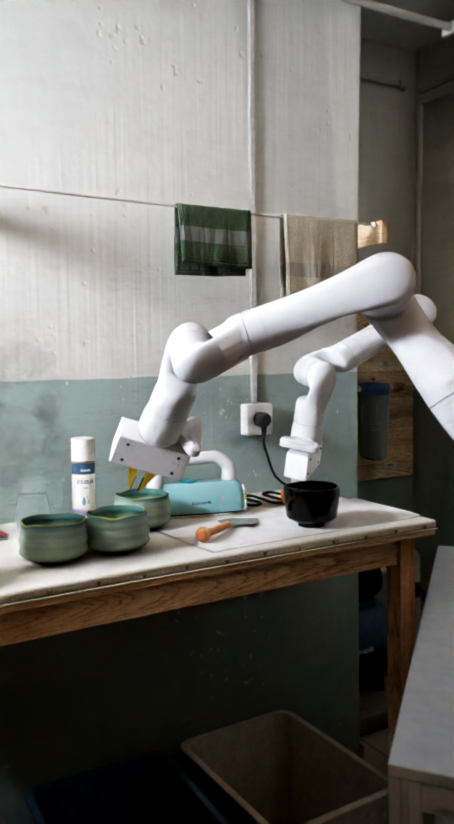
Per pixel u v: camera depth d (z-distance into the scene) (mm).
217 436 1955
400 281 1102
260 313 1142
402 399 3033
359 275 1113
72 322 1742
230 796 1633
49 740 1762
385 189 2966
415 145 3028
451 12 2694
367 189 2919
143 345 1835
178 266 1747
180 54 1854
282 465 2067
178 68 1853
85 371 1763
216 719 1991
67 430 1747
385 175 2963
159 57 1825
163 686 1906
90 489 1658
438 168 2932
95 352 1774
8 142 1652
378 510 1753
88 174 1746
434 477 3004
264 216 2000
